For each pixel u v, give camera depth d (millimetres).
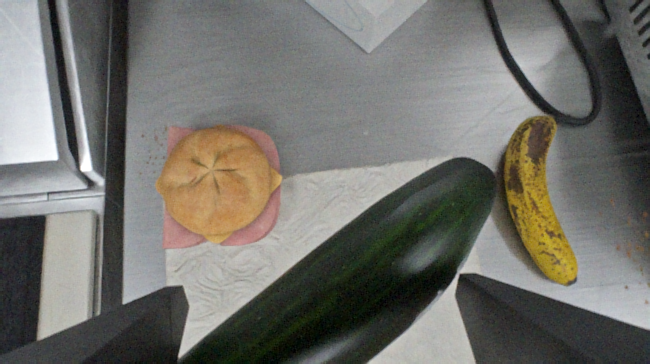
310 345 135
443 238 144
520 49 555
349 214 484
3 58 411
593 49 558
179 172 425
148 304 129
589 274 471
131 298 452
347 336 137
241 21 558
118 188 521
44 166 430
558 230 451
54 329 425
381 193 493
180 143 442
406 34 558
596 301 463
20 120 416
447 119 523
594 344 85
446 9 571
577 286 467
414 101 529
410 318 144
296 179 495
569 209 493
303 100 526
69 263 444
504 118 525
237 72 536
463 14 570
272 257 468
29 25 411
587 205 495
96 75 488
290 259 468
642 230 488
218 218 419
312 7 567
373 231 143
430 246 142
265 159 448
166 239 437
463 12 570
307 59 543
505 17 570
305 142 510
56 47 535
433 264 142
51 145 420
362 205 488
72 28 440
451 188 152
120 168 534
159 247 469
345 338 137
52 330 424
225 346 138
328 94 529
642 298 465
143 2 563
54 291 435
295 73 537
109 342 99
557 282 453
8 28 410
